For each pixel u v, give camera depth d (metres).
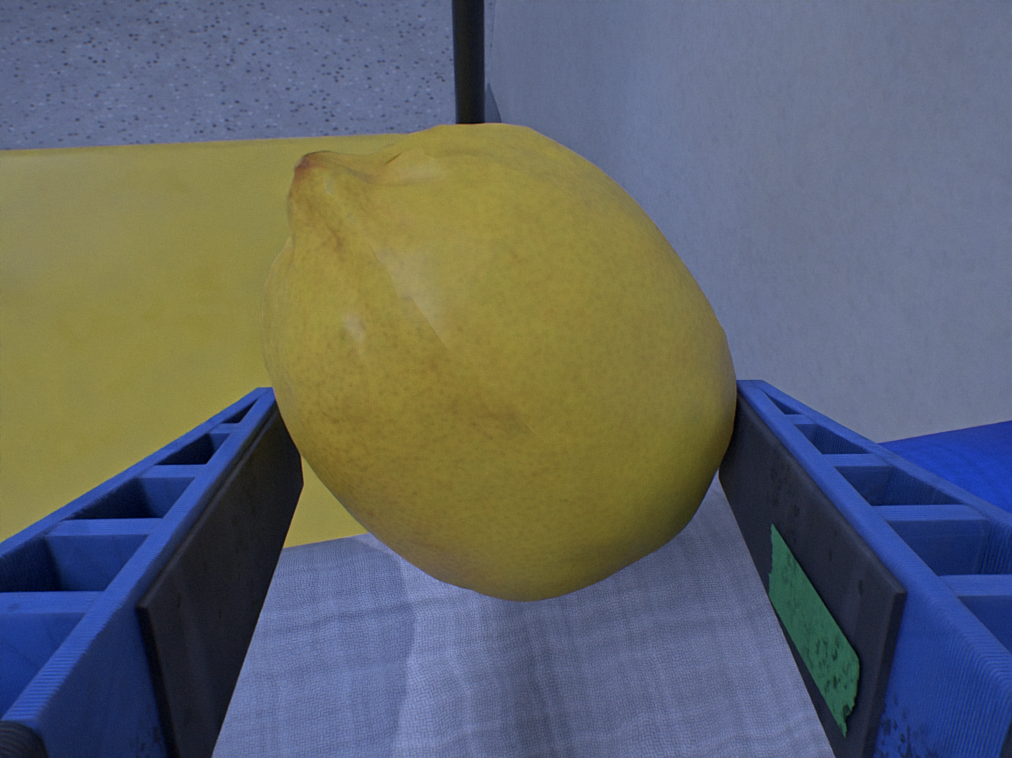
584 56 0.804
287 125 1.277
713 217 0.593
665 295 0.092
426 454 0.088
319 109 1.300
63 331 0.527
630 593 0.187
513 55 1.060
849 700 0.076
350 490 0.095
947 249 0.376
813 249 0.478
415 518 0.094
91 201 0.584
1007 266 0.344
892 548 0.072
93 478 0.480
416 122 1.304
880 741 0.074
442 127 0.098
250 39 1.369
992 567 0.078
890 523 0.078
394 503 0.093
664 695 0.177
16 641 0.066
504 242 0.084
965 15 0.346
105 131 1.239
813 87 0.455
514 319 0.083
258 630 0.177
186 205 0.589
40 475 0.478
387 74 1.354
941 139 0.369
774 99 0.494
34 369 0.512
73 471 0.481
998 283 0.350
